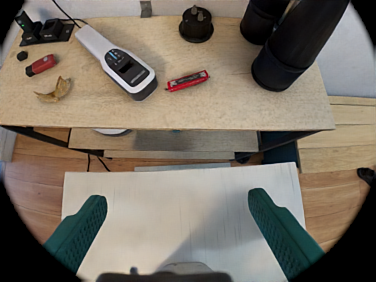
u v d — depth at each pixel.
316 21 0.215
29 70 0.363
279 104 0.366
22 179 1.085
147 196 0.356
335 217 1.038
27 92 0.365
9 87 0.370
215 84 0.379
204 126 0.346
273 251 0.086
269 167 0.381
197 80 0.356
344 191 1.101
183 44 0.416
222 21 0.447
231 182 0.369
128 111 0.354
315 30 0.225
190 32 0.400
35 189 1.069
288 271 0.068
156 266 0.308
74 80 0.377
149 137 0.719
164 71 0.389
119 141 0.710
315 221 1.036
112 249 0.316
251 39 0.410
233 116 0.354
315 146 0.762
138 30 0.431
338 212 1.049
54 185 1.087
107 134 0.685
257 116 0.355
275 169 0.379
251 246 0.324
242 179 0.371
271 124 0.350
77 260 0.077
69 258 0.071
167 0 0.431
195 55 0.406
